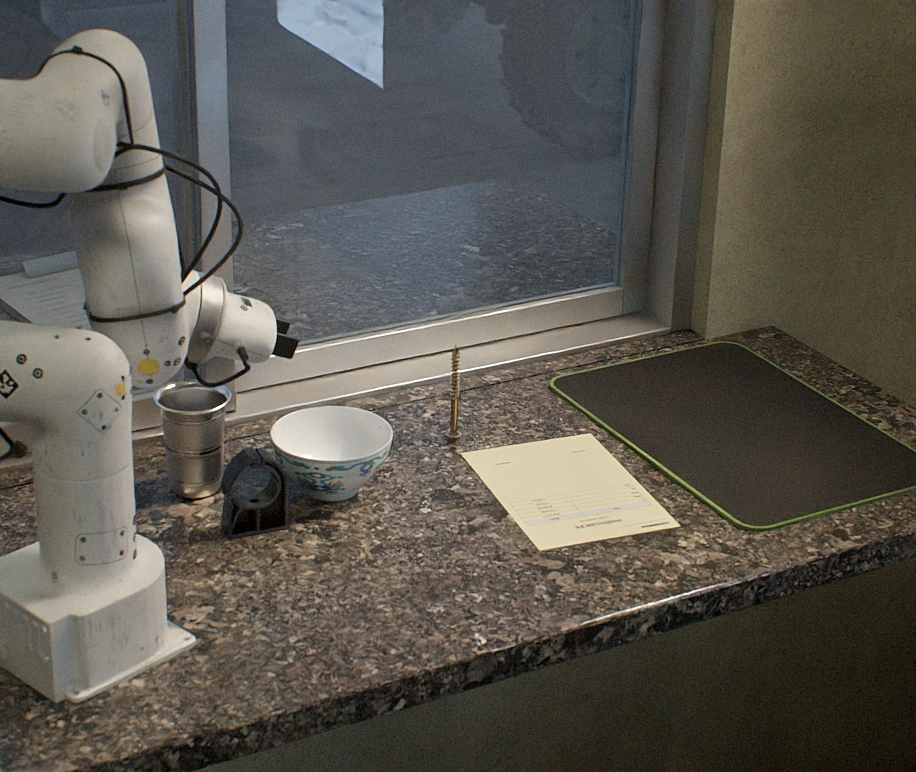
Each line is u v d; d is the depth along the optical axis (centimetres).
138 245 149.2
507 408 204.3
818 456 194.9
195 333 161.3
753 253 221.9
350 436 189.4
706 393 208.2
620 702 239.7
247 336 163.3
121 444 150.6
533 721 233.3
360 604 167.1
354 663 158.6
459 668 159.8
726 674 247.5
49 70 141.2
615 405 204.8
